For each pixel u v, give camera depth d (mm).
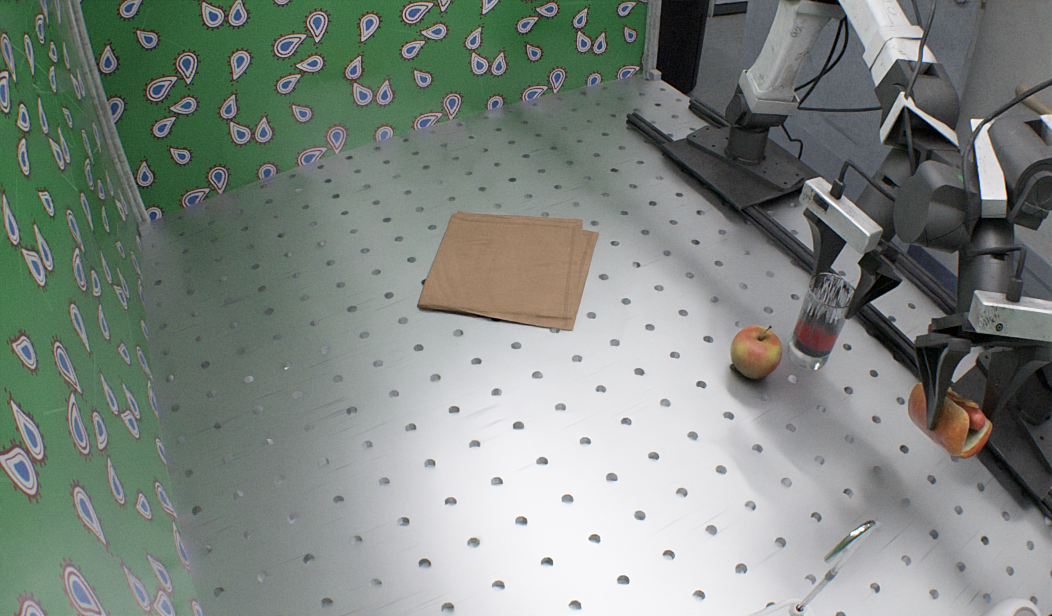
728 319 826
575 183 1035
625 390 749
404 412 729
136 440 585
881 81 591
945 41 1475
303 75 987
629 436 705
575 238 932
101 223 713
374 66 1041
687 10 2628
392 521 633
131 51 802
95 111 807
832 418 712
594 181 1039
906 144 594
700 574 588
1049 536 567
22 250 412
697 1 2619
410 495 655
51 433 373
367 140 1128
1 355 326
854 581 568
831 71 1977
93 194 703
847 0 627
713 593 573
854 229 573
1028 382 637
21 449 313
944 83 552
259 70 941
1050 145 422
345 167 1081
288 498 647
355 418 722
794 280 877
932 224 461
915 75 531
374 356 787
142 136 898
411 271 893
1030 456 620
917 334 802
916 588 553
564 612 566
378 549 610
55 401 401
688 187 1030
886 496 634
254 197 1029
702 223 964
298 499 647
